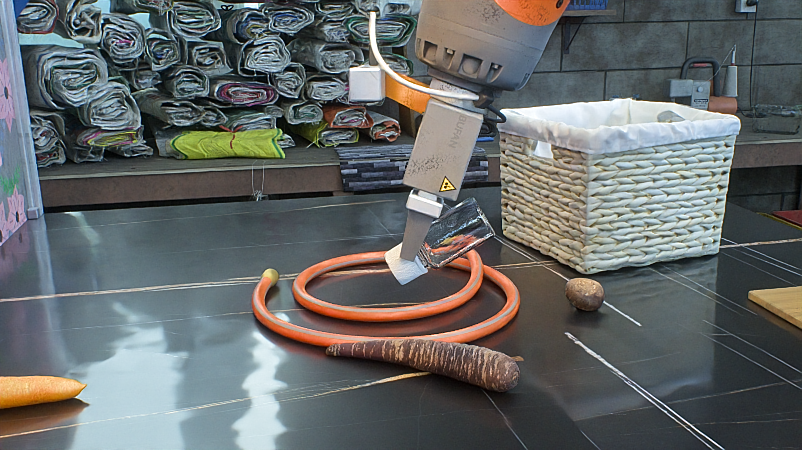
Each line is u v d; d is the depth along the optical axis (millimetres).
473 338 896
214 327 955
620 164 1071
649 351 870
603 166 1064
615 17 3595
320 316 984
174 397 784
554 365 840
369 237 1318
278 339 917
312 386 802
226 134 2848
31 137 1463
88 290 1089
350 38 2910
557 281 1094
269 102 2940
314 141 3022
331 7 2821
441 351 807
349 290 1072
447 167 624
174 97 3007
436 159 623
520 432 709
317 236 1329
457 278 1113
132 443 701
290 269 1163
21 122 1445
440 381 808
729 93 3610
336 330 940
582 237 1096
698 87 3547
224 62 2855
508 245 1262
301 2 2766
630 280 1093
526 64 613
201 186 2738
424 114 616
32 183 1473
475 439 699
